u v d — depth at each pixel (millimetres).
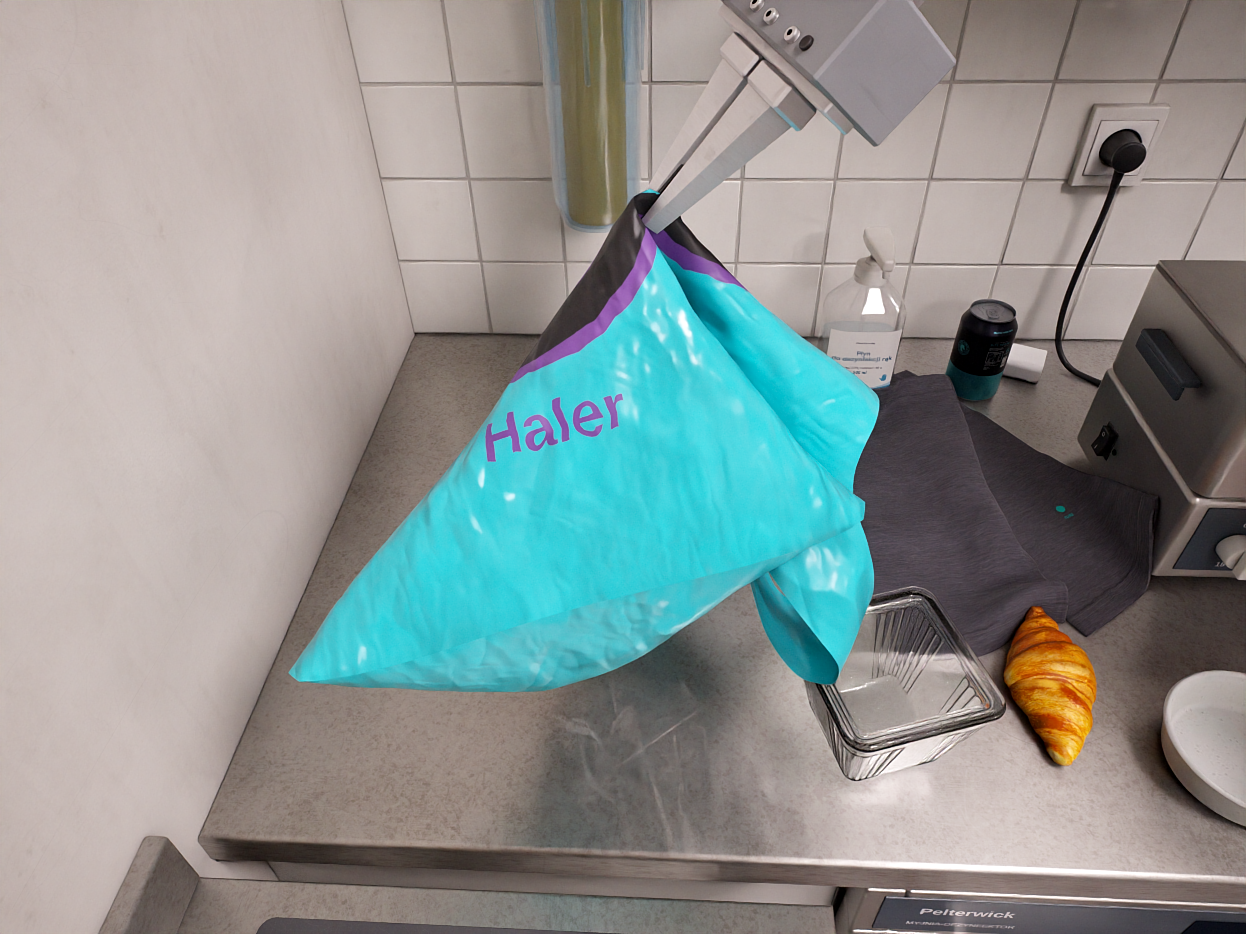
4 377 418
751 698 672
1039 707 635
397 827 599
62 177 455
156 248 539
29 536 437
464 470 422
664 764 631
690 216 953
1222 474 658
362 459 898
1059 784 613
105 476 495
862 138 886
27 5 428
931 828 591
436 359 1034
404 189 949
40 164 439
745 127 376
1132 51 818
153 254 536
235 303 638
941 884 585
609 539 435
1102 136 859
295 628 732
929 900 612
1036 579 743
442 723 661
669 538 437
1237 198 908
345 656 432
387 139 912
